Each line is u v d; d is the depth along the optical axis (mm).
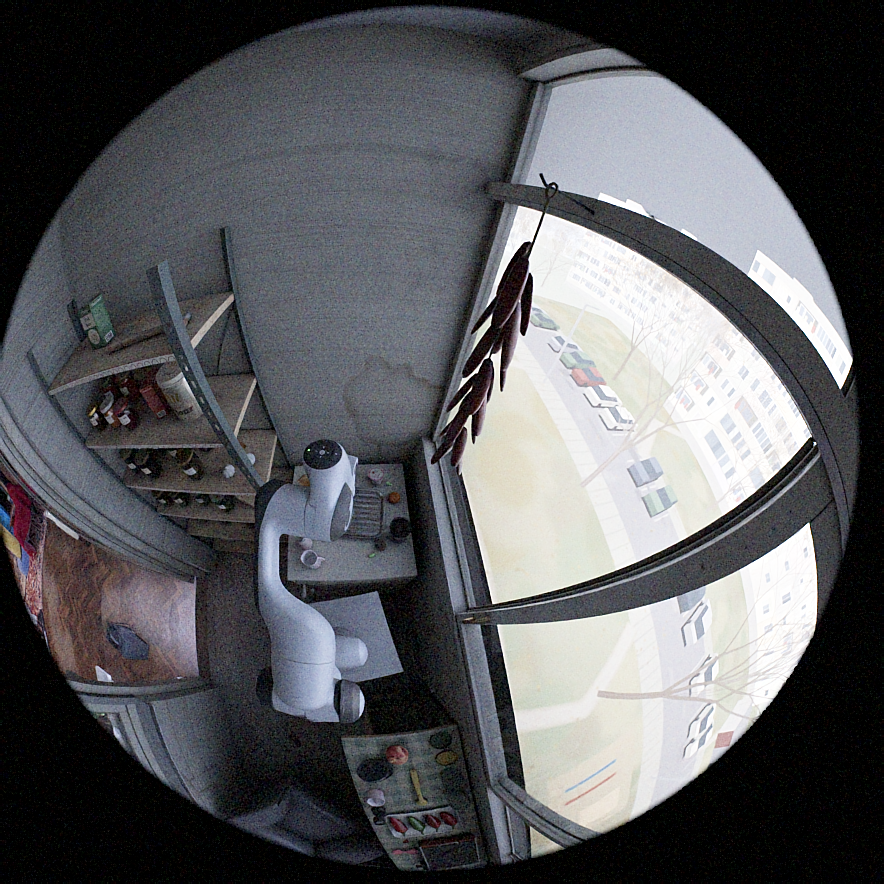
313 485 415
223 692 858
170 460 808
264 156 280
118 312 394
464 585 844
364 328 751
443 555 903
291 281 580
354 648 595
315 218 459
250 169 295
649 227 141
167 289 262
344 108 230
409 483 1537
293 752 705
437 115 277
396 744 526
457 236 559
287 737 787
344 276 606
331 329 731
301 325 696
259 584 338
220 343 660
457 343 848
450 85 197
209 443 587
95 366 289
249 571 1513
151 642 822
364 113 253
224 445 599
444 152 366
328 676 287
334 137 294
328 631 333
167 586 1190
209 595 1297
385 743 523
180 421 602
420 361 888
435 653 986
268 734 753
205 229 371
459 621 739
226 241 406
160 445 543
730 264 74
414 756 492
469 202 482
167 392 501
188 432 588
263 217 414
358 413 1046
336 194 421
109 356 318
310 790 383
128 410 516
